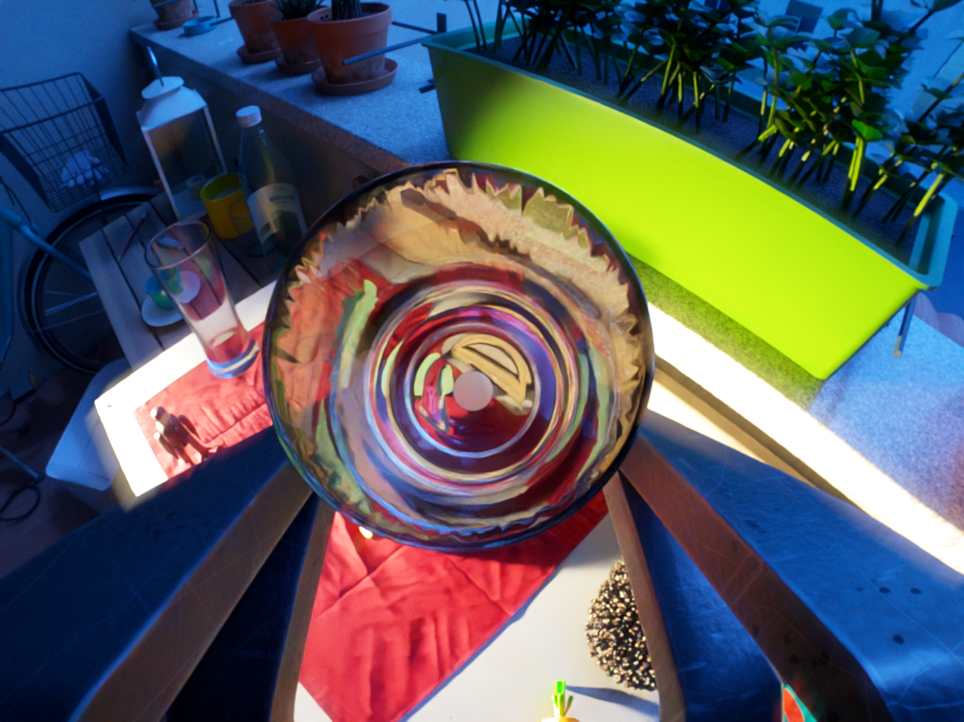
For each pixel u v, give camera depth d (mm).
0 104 1050
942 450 331
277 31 699
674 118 396
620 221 441
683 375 458
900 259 293
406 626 395
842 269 298
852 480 345
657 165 370
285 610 68
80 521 1234
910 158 265
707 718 58
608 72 427
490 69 425
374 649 381
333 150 700
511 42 509
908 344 406
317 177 792
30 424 1430
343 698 353
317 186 812
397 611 403
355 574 421
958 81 231
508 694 361
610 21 395
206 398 530
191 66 915
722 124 398
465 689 364
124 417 510
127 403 522
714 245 378
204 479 60
